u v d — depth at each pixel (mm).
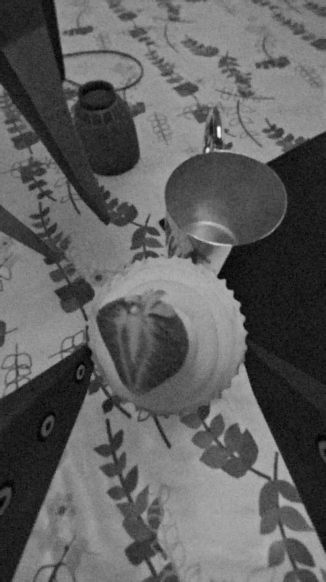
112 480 164
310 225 238
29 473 62
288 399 68
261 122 300
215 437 172
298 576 144
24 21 66
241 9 410
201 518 155
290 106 309
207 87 331
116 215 252
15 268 231
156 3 429
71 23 412
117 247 236
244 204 199
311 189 255
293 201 250
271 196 166
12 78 77
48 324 208
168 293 75
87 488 163
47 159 287
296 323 201
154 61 360
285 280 216
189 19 404
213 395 87
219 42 374
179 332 55
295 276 217
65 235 244
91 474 166
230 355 83
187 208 218
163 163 279
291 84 327
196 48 369
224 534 152
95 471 167
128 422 177
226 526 153
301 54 353
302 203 248
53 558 150
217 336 78
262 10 406
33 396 64
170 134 297
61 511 159
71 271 228
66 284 223
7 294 221
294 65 343
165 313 54
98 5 434
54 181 273
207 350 73
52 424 70
